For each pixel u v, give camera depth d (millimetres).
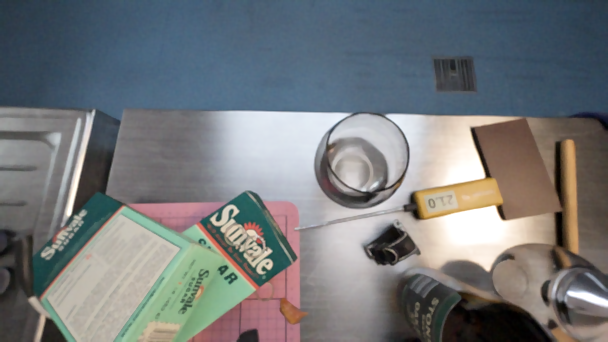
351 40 1374
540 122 303
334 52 1358
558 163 292
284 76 1327
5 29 1410
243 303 258
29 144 310
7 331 257
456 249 271
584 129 301
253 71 1335
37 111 311
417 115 307
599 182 286
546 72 1321
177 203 282
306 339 253
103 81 1329
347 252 271
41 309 183
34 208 291
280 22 1405
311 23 1401
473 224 277
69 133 306
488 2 1425
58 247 219
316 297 261
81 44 1383
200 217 278
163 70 1341
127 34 1395
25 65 1356
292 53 1359
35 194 295
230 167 294
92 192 314
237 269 225
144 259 174
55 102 1304
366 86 1310
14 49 1379
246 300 259
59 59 1362
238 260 227
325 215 280
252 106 1289
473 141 299
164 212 280
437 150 296
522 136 294
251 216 239
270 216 259
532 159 287
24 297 264
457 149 297
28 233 285
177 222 277
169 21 1412
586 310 173
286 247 235
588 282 179
